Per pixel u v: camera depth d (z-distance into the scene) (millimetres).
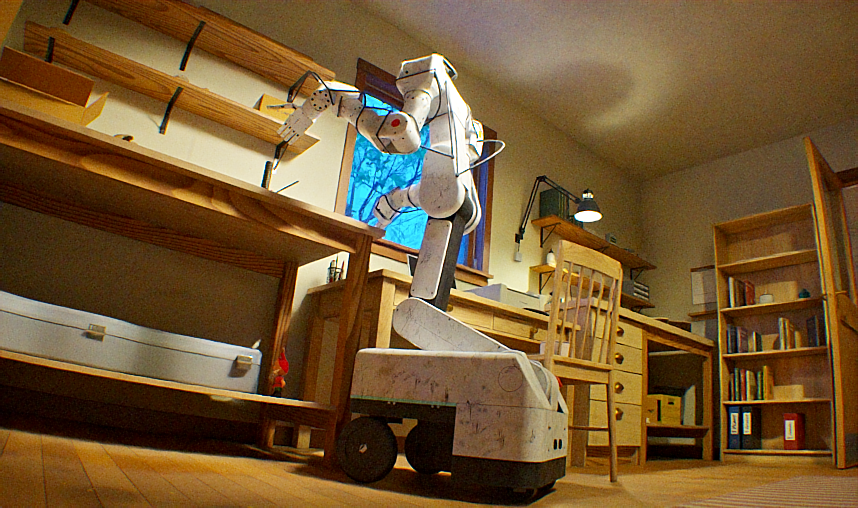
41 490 695
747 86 3351
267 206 1741
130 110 2151
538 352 2931
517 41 3277
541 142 4019
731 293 3753
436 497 1280
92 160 1403
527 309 2633
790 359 3457
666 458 3767
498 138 3694
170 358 1649
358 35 3053
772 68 3125
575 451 2709
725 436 3502
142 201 1835
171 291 2149
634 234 4706
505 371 1337
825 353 3268
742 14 2738
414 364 1444
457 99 1968
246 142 2489
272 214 1748
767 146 4000
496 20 3113
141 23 2222
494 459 1277
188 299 2190
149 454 1341
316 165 2719
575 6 2915
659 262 4582
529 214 3758
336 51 2929
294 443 2311
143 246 2104
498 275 3439
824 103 3354
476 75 3669
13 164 1584
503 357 1353
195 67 2377
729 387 3665
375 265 2844
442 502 1207
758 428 3445
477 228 3461
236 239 2178
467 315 2347
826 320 3107
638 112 3857
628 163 4626
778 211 3553
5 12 1129
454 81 3513
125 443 1474
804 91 3277
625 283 4280
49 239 1866
